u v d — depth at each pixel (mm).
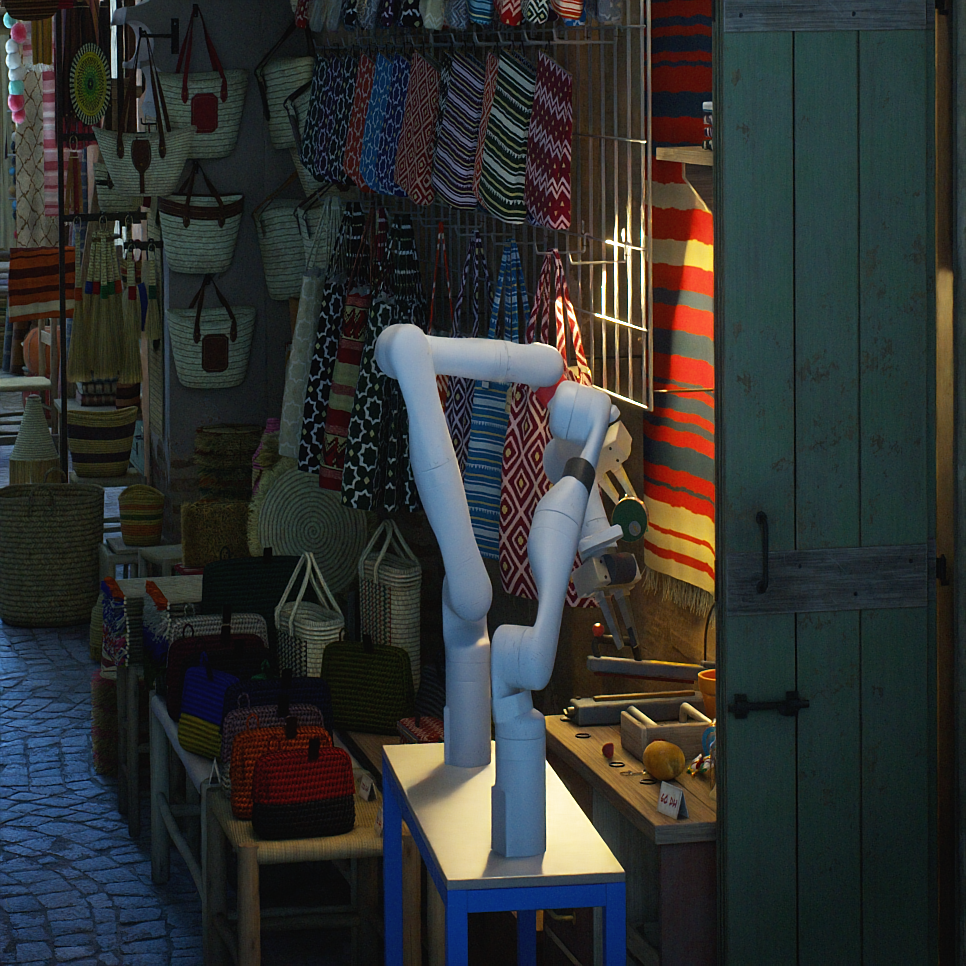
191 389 11753
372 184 8215
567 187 6500
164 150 11061
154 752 8140
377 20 8174
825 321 4972
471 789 5523
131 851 8479
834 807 5012
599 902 4961
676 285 6574
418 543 9199
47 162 17893
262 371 11806
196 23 11693
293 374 8945
